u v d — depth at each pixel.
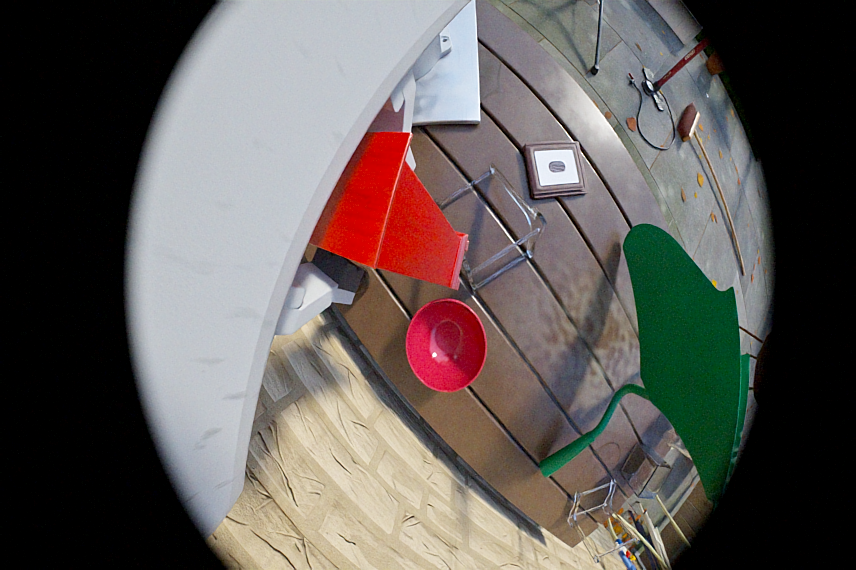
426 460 0.367
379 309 0.340
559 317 0.325
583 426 0.331
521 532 0.392
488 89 0.313
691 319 0.179
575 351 0.325
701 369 0.148
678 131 0.789
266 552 0.088
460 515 0.318
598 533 0.761
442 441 0.457
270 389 0.206
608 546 0.706
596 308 0.320
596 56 0.771
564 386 0.329
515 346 0.340
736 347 0.107
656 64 0.784
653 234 0.253
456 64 0.301
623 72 0.815
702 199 0.813
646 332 0.253
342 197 0.062
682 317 0.194
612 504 0.335
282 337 0.277
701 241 0.830
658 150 0.828
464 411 0.340
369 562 0.154
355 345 0.442
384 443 0.321
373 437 0.307
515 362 0.332
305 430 0.216
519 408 0.335
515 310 0.328
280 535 0.109
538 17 0.830
